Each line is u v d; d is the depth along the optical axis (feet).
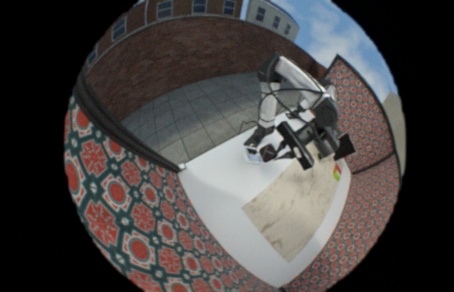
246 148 1.230
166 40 2.927
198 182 1.319
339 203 1.285
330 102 0.431
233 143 1.710
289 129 0.598
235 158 1.584
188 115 5.568
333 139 0.528
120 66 1.813
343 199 1.334
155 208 0.439
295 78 0.628
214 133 5.188
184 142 4.693
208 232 0.933
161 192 0.639
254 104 6.880
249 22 4.053
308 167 0.516
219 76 8.613
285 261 0.719
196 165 1.435
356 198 0.946
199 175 1.371
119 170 0.278
